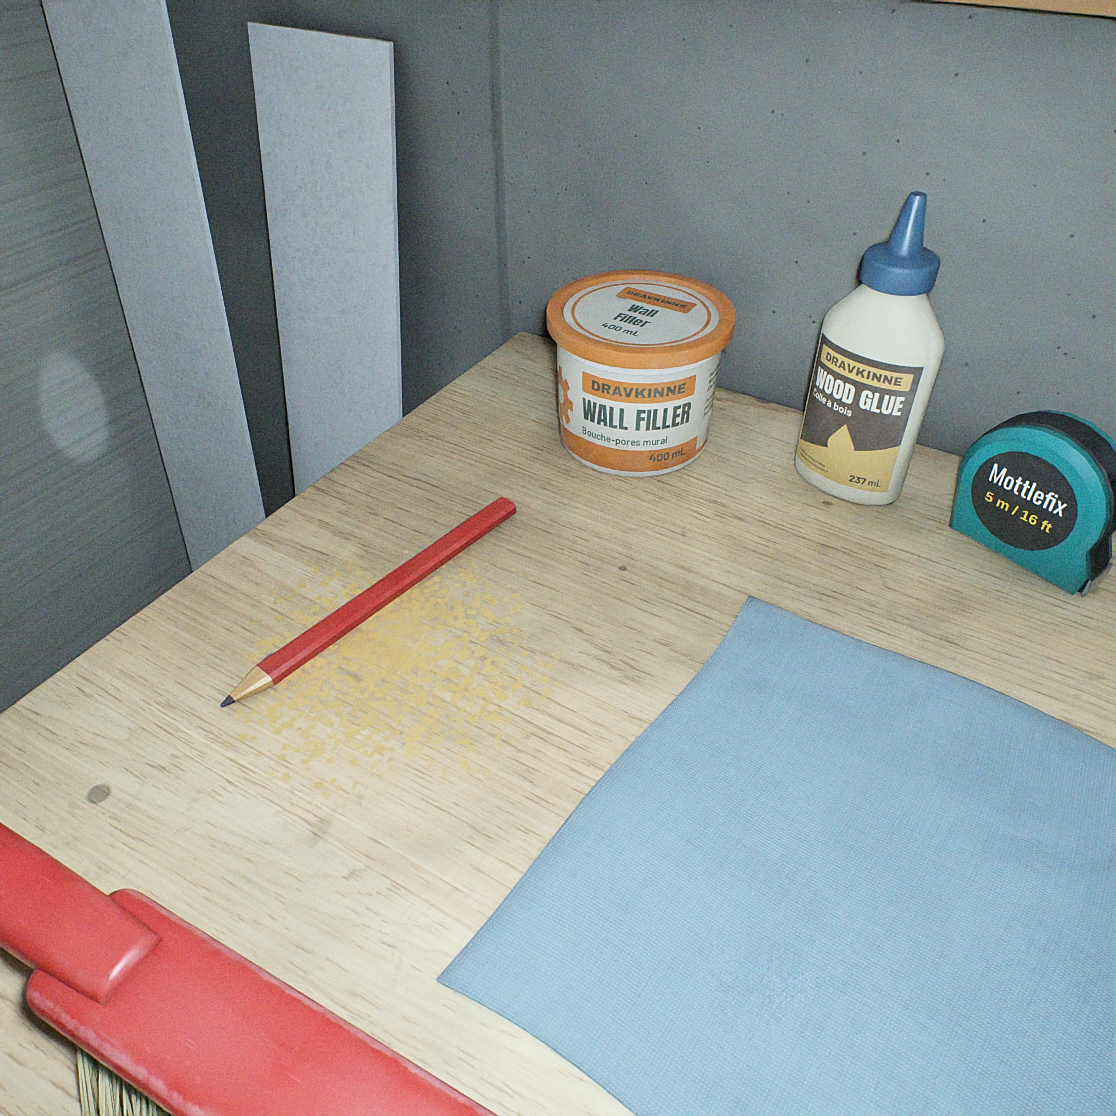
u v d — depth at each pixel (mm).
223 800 340
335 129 598
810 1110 259
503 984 286
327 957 295
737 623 408
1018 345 467
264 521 468
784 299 520
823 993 285
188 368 729
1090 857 320
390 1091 210
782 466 504
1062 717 369
